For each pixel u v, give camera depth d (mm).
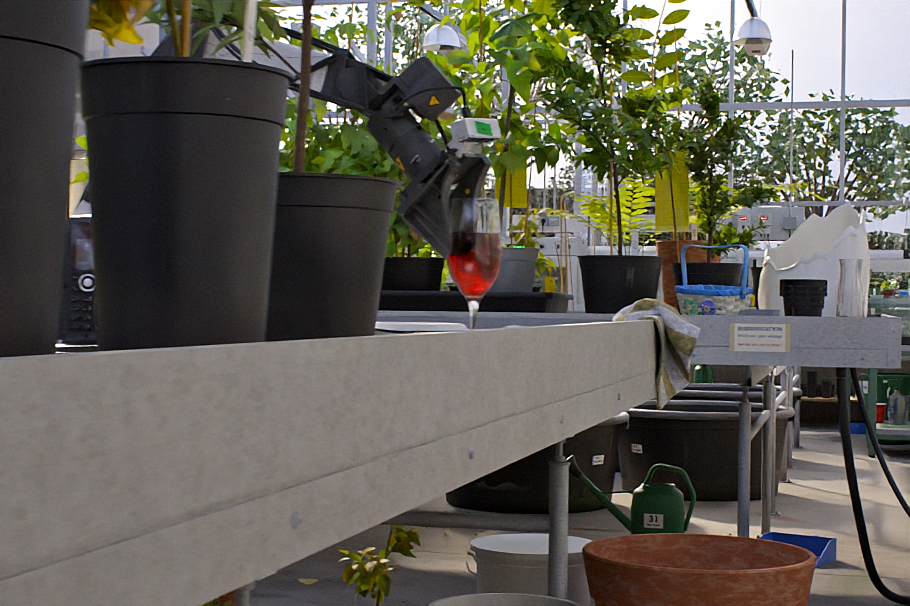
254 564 801
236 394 775
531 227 4605
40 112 763
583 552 2724
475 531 5446
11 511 568
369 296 1495
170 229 1042
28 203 761
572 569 2934
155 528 691
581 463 5940
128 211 1047
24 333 766
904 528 5653
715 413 6291
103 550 639
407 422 1074
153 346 1048
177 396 707
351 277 1469
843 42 10962
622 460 6627
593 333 1842
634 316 2490
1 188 748
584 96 3908
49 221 778
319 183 1436
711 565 2914
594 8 4032
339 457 932
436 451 1151
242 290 1068
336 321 1464
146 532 681
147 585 679
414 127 1926
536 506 5906
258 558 806
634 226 4585
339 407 931
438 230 1895
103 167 1058
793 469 7656
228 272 1059
